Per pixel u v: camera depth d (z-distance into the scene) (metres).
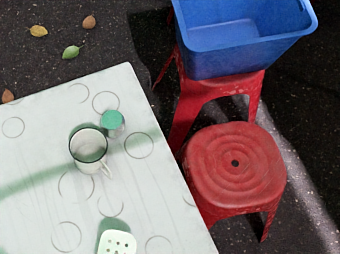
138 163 1.043
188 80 1.465
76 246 0.985
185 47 1.302
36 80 2.050
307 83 1.862
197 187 1.296
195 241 0.955
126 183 1.028
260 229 1.652
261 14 1.443
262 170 1.292
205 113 1.870
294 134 1.782
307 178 1.704
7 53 2.134
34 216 1.025
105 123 1.050
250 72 1.422
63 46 2.107
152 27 2.082
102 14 2.152
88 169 1.012
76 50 2.079
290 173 1.721
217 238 1.659
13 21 2.208
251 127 1.346
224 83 1.419
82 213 1.013
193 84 1.457
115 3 2.169
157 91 1.943
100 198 1.021
